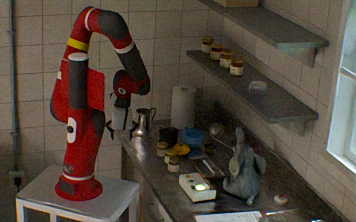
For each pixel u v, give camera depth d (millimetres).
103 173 3667
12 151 3423
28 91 3333
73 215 2678
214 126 3504
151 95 3592
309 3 2747
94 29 2780
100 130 2717
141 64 2911
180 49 3551
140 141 3381
